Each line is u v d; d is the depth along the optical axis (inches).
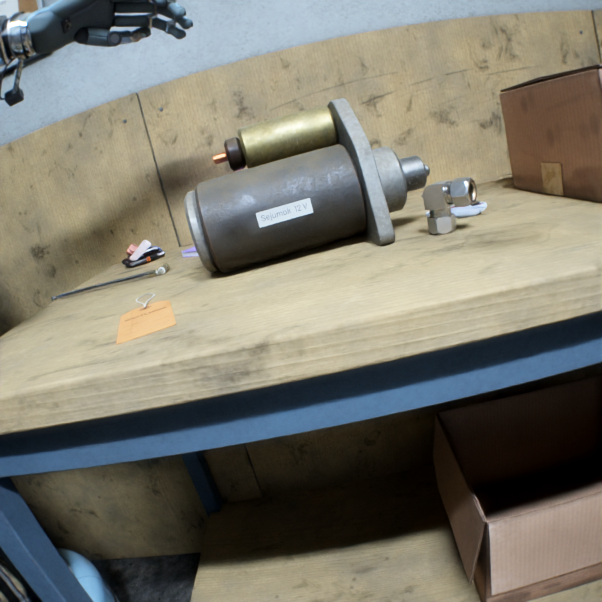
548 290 11.14
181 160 33.12
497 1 28.83
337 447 42.00
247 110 31.86
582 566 22.84
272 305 14.25
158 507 44.98
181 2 29.25
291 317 12.73
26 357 15.61
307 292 14.70
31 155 32.71
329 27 30.02
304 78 31.04
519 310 11.34
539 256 12.66
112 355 13.33
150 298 19.18
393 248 17.72
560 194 20.32
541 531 22.34
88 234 35.06
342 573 31.96
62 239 35.19
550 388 32.41
